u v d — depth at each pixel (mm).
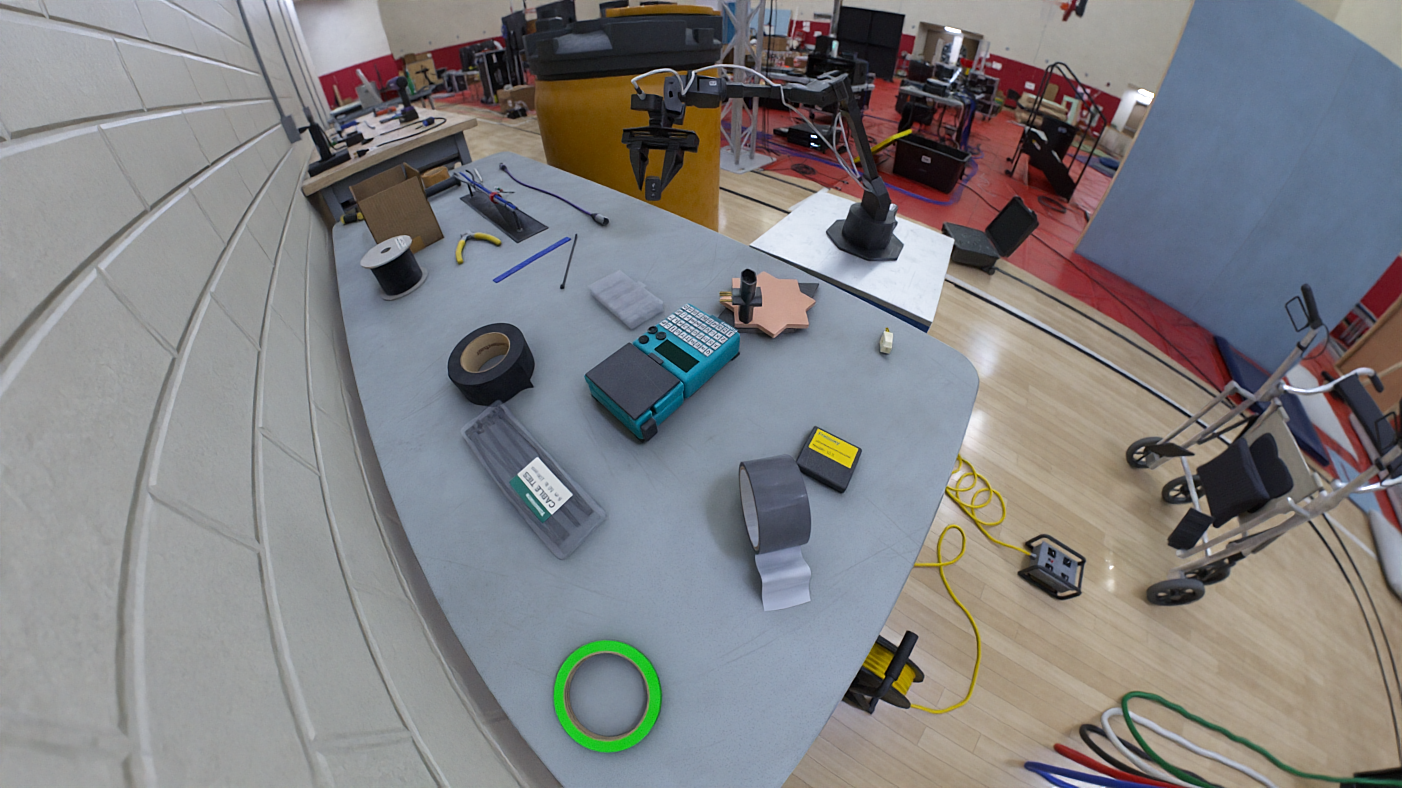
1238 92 1010
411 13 12603
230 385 204
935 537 990
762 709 244
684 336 505
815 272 820
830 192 2820
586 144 1415
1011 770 491
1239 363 1472
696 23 1344
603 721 231
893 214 876
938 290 785
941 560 929
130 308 105
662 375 452
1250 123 1030
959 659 728
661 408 435
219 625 84
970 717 614
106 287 85
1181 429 825
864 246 881
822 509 383
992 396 1386
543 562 330
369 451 462
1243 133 1096
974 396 494
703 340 500
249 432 204
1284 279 1175
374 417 434
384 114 1870
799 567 314
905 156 3114
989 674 684
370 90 2553
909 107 4485
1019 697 622
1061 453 1167
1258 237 1259
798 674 265
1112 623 696
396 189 659
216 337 207
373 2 7534
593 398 484
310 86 2930
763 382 511
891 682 488
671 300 634
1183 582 596
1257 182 1140
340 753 95
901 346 566
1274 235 1155
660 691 247
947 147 3110
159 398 114
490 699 274
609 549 347
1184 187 1577
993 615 798
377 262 576
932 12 11297
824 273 811
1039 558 835
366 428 506
